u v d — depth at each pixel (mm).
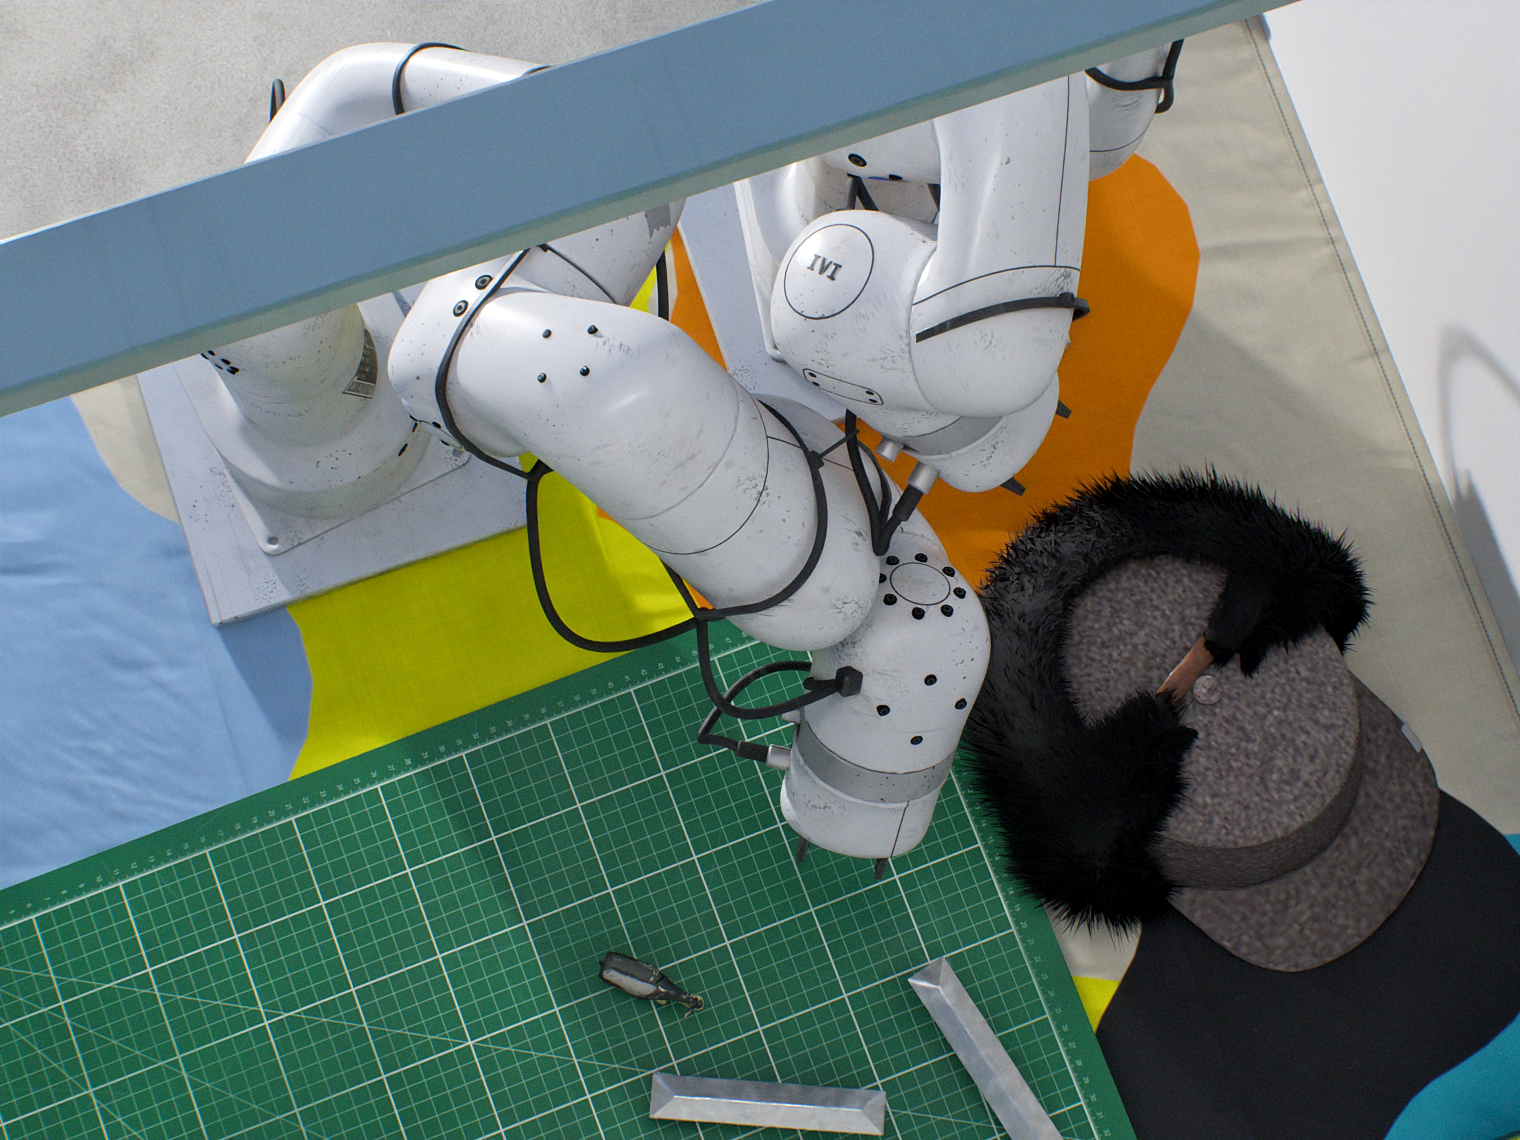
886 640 1368
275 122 1465
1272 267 1753
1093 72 1429
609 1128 1639
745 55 705
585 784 1678
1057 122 1206
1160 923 1672
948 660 1375
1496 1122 1653
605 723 1686
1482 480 1657
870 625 1372
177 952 1654
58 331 687
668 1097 1620
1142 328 1743
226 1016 1647
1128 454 1727
